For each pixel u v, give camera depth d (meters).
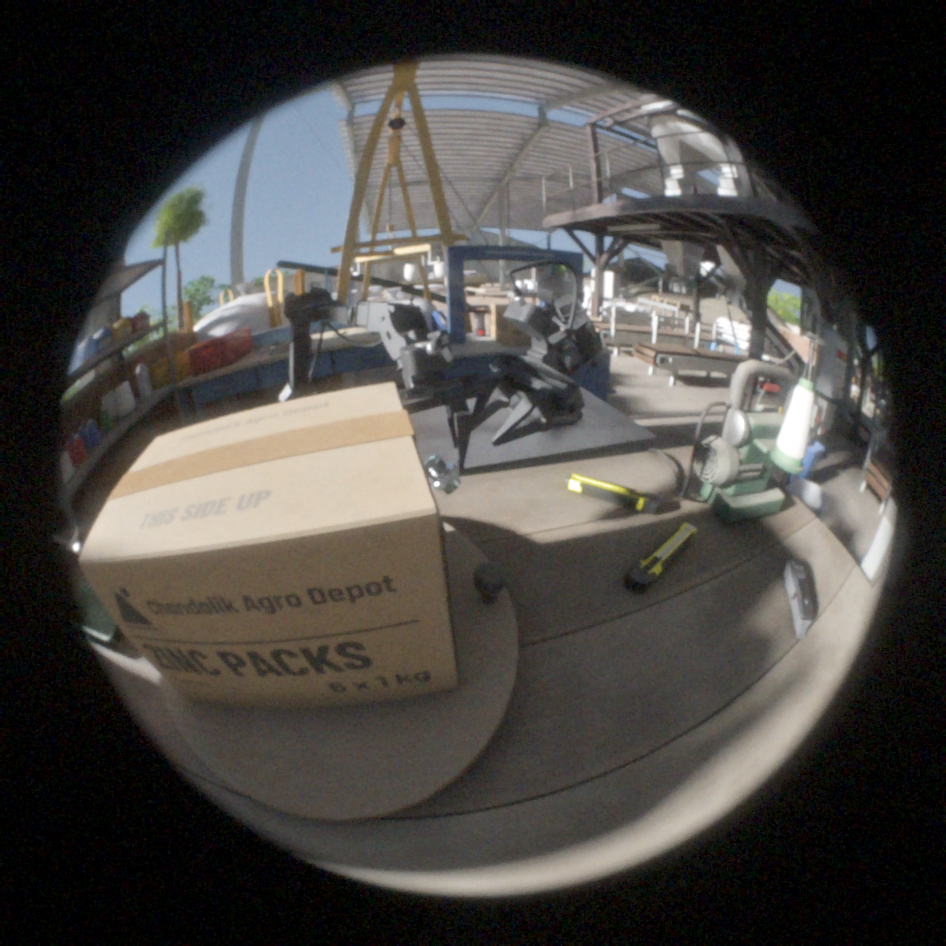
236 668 0.193
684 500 0.582
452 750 0.224
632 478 0.649
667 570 0.445
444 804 0.206
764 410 0.486
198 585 0.152
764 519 0.514
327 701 0.242
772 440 0.445
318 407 0.302
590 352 0.490
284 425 0.272
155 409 1.649
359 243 1.963
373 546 0.174
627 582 0.422
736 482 0.488
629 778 0.211
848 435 3.099
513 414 0.434
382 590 0.190
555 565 0.471
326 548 0.166
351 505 0.177
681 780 0.188
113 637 0.241
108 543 0.131
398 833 0.170
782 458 0.385
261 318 2.073
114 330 0.729
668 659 0.325
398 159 3.265
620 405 3.374
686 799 0.163
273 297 2.099
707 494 0.564
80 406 0.748
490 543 0.512
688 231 3.215
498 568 0.349
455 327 1.935
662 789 0.187
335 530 0.163
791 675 0.242
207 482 0.197
